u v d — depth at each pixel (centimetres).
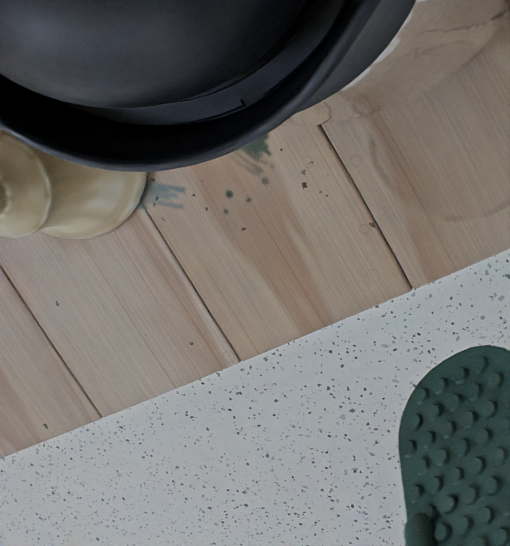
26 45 10.1
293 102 11.5
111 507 151.9
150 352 39.5
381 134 32.0
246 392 131.9
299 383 128.3
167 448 141.6
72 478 151.8
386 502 132.8
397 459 128.8
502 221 32.0
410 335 119.5
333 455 132.0
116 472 147.7
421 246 33.4
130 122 13.8
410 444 13.4
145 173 35.4
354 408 127.2
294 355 126.6
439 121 31.1
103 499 151.6
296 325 36.6
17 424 44.2
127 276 38.1
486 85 30.0
